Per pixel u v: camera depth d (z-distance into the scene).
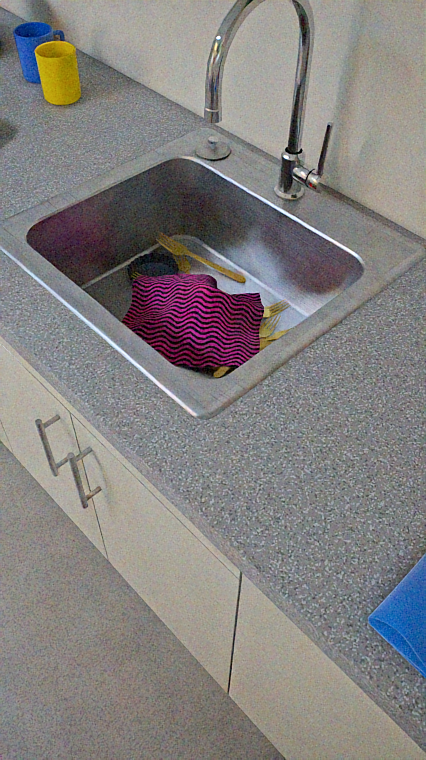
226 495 0.753
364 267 1.019
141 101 1.357
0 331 0.951
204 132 1.275
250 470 0.775
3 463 1.841
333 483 0.765
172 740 1.395
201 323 1.116
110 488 1.128
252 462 0.783
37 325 0.926
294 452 0.793
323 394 0.853
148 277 1.239
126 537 1.237
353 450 0.796
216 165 1.200
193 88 1.295
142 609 1.578
